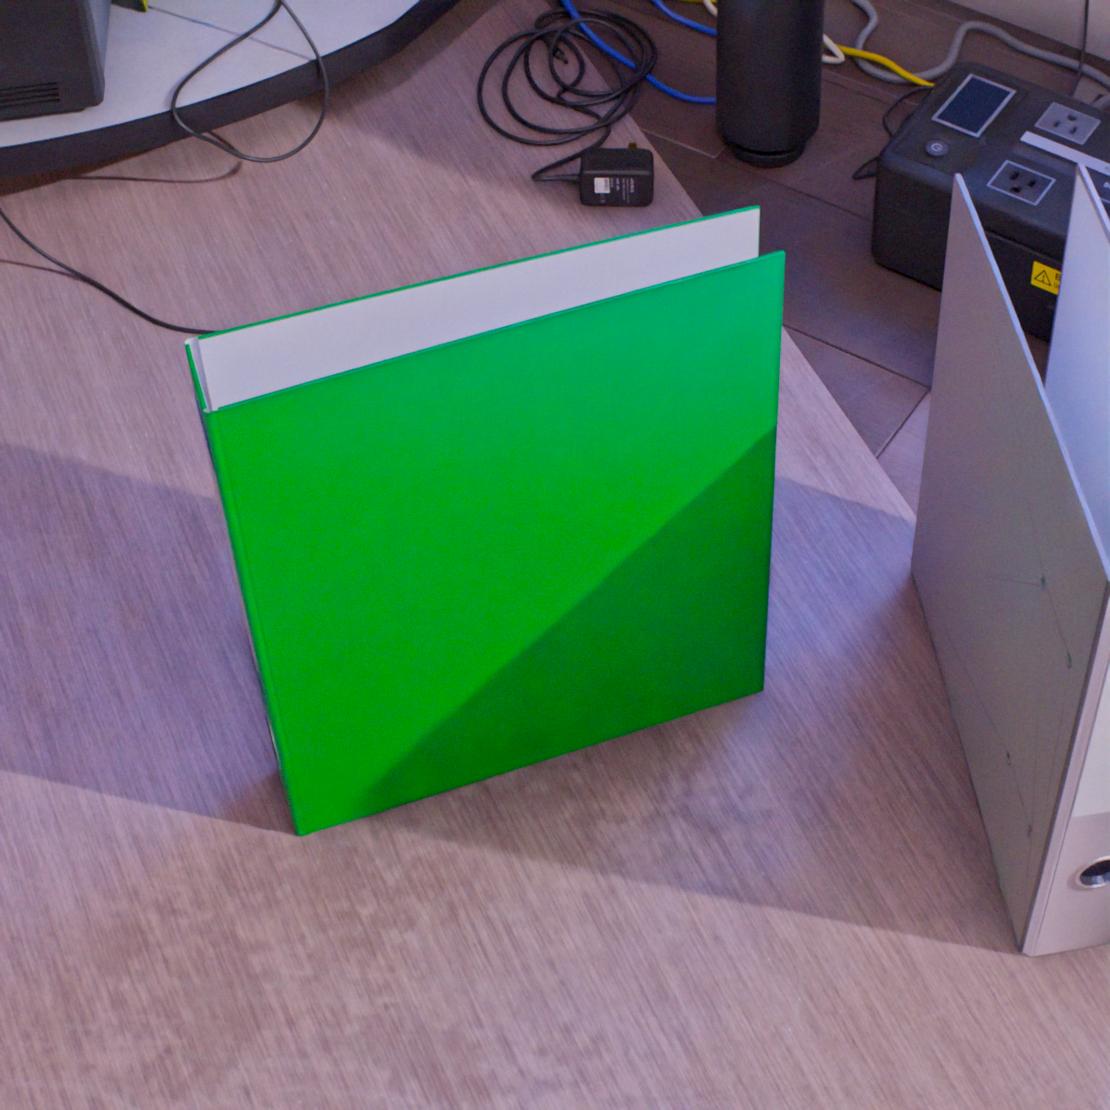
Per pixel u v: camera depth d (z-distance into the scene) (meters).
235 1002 1.227
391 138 1.699
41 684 1.375
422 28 1.660
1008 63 1.740
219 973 1.239
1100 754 1.080
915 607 1.389
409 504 1.127
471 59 1.760
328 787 1.272
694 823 1.293
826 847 1.279
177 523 1.457
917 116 1.546
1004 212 1.482
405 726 1.255
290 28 1.635
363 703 1.228
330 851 1.290
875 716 1.337
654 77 1.739
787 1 1.536
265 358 1.089
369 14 1.642
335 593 1.155
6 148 1.561
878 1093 1.176
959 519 1.261
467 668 1.237
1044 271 1.490
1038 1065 1.181
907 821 1.288
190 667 1.380
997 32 1.756
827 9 1.792
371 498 1.114
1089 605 1.022
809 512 1.442
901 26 1.775
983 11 1.783
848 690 1.350
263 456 1.067
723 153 1.677
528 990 1.227
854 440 1.481
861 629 1.380
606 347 1.095
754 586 1.274
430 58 1.763
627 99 1.722
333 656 1.191
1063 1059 1.183
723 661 1.316
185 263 1.618
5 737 1.350
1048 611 1.095
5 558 1.443
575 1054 1.200
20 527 1.460
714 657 1.310
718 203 1.640
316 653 1.184
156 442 1.504
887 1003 1.211
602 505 1.179
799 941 1.240
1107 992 1.208
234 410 1.040
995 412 1.151
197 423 1.514
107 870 1.286
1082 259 1.185
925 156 1.517
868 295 1.572
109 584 1.426
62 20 1.511
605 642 1.263
